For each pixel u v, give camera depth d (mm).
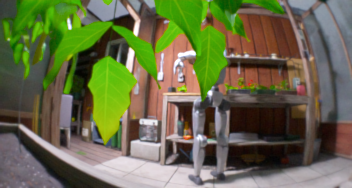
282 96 1137
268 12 1776
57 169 243
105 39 2679
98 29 99
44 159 268
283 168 1062
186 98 1407
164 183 961
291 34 1660
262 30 1820
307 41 1553
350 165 464
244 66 1857
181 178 1073
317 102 1361
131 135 1747
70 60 4238
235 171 1189
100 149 1708
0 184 69
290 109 1573
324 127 1248
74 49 100
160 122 1767
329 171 617
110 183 196
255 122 1710
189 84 2035
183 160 1607
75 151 1387
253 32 1860
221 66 209
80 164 242
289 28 1677
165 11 100
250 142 1259
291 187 658
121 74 139
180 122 1700
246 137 1633
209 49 205
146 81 2187
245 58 1683
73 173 223
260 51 1801
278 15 1717
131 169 1181
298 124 1503
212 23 2077
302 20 1562
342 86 6340
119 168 1159
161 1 95
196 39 103
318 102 1406
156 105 2128
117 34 2594
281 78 1665
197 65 227
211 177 1088
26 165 193
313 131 972
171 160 1583
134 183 210
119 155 1584
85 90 2613
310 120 1002
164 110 1450
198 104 1052
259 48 1810
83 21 2184
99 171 232
